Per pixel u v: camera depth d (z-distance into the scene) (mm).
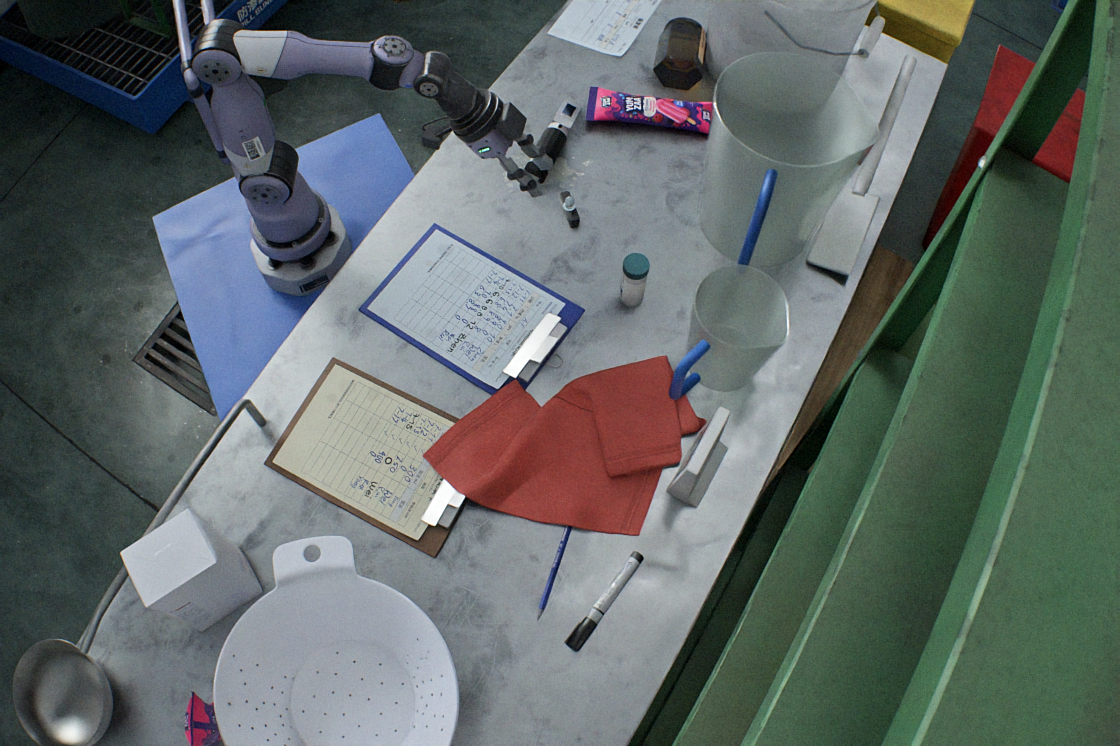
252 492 1016
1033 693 221
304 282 1250
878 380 906
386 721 864
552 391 1081
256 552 984
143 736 879
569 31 1352
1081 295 280
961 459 508
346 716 864
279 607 845
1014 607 233
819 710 443
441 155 1237
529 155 1117
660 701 1602
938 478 502
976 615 232
